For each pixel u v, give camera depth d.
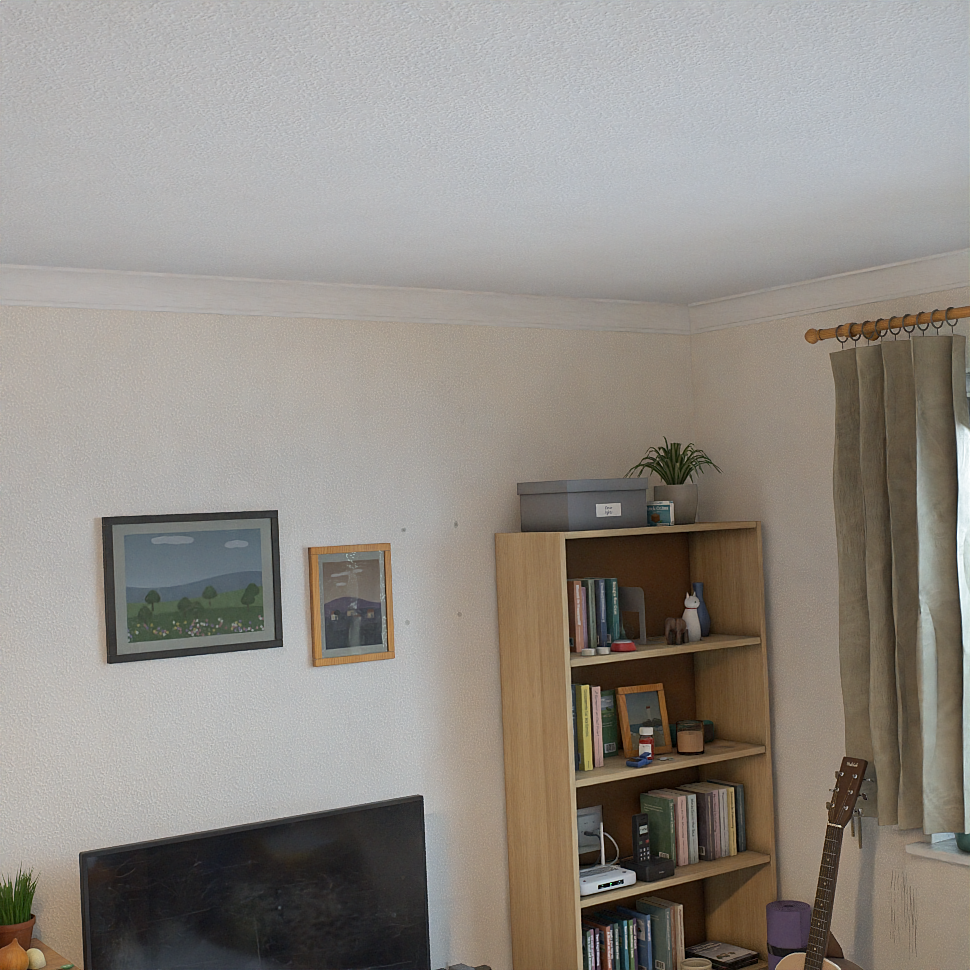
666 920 4.175
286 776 3.726
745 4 1.756
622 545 4.359
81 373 3.460
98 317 3.489
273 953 3.475
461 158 2.479
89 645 3.446
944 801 3.660
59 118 2.123
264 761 3.692
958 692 3.670
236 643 3.644
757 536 4.270
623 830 4.319
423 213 2.928
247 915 3.441
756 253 3.581
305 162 2.460
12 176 2.463
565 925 3.873
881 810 3.795
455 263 3.546
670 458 4.321
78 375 3.456
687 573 4.503
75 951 3.396
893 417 3.749
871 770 3.898
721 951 4.301
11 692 3.336
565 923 3.873
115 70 1.909
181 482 3.594
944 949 3.833
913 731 3.756
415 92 2.073
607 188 2.766
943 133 2.437
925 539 3.662
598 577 4.302
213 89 2.015
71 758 3.410
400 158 2.461
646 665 4.394
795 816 4.263
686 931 4.446
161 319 3.580
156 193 2.643
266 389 3.736
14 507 3.357
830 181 2.783
